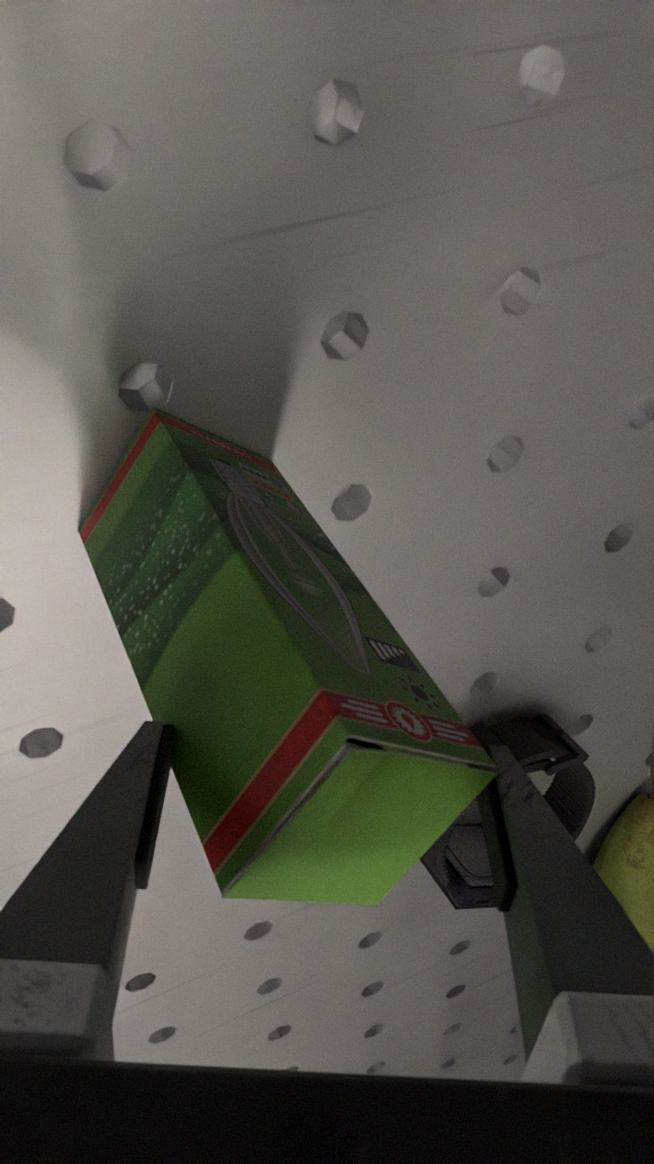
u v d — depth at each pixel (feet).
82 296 0.625
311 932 1.294
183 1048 1.347
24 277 0.601
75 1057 0.365
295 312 0.699
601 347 0.851
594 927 0.446
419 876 1.326
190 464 0.638
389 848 0.525
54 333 0.632
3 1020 0.367
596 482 0.963
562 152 0.710
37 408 0.660
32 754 0.870
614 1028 0.389
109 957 0.411
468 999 1.696
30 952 0.403
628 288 0.821
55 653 0.802
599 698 1.233
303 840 0.482
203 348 0.685
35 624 0.774
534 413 0.866
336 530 0.852
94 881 0.442
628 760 1.379
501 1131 0.323
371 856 0.523
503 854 0.496
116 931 0.426
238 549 0.562
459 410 0.825
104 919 0.423
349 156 0.643
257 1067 1.494
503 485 0.908
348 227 0.675
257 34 0.571
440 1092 0.333
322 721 0.464
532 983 0.444
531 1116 0.329
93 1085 0.323
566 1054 0.382
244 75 0.582
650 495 1.014
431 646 1.015
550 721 1.187
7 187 0.565
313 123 0.658
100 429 0.690
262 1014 1.386
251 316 0.686
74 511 0.724
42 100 0.545
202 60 0.567
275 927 1.244
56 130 0.557
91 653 0.819
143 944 1.136
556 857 0.486
